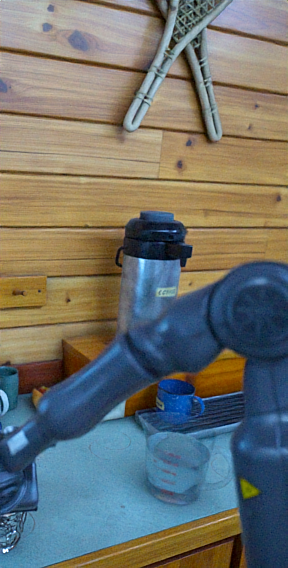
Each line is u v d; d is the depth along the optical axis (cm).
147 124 122.0
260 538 33.3
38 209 116.0
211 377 125.4
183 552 81.1
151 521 81.8
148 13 114.6
